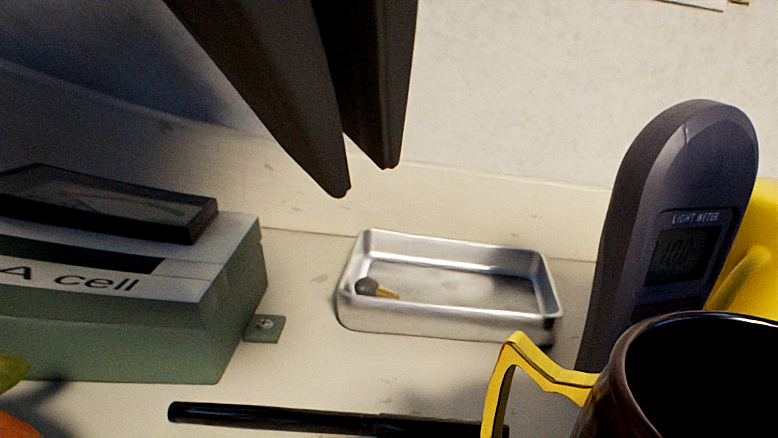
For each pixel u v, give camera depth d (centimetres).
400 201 38.2
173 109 35.4
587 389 13.3
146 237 24.3
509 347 13.8
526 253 37.5
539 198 39.8
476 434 22.8
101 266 23.4
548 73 37.1
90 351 21.8
